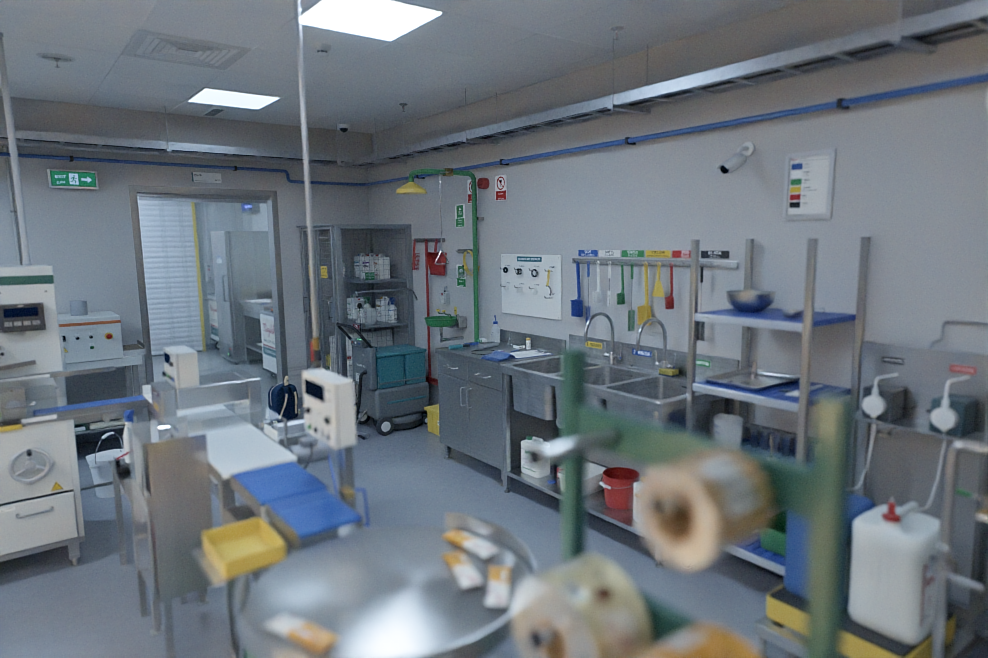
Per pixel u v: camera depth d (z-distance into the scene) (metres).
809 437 3.290
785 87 3.367
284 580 1.861
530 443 4.430
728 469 1.014
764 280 3.552
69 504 3.543
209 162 6.221
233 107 5.612
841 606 1.021
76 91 5.020
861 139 3.102
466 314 5.885
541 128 4.717
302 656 1.442
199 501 2.736
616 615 1.243
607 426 1.350
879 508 2.631
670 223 4.008
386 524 4.073
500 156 5.279
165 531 2.670
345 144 6.838
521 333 5.228
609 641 1.213
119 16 3.373
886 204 3.042
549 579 1.281
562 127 4.681
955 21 2.486
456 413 5.026
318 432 2.488
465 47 3.931
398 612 1.691
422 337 6.554
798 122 3.329
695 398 3.507
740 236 3.641
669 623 1.268
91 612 3.179
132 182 5.866
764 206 3.513
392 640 1.575
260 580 1.864
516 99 5.055
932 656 2.312
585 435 1.290
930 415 2.725
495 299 5.514
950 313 2.882
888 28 2.662
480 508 4.292
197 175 6.168
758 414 3.656
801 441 2.920
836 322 3.052
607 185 4.389
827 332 3.309
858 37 2.753
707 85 3.450
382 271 6.599
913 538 2.377
